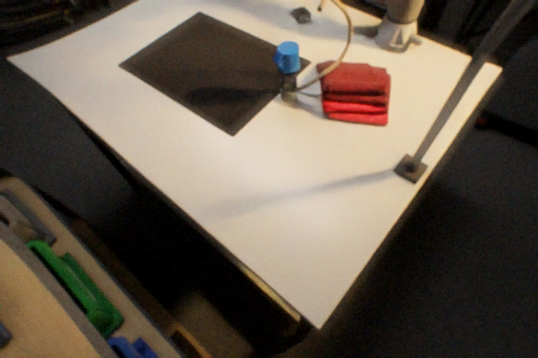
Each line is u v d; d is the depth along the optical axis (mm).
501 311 1301
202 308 1341
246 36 992
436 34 2190
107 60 956
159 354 796
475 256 1423
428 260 1421
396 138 763
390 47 924
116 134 796
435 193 1602
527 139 1766
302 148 756
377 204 671
